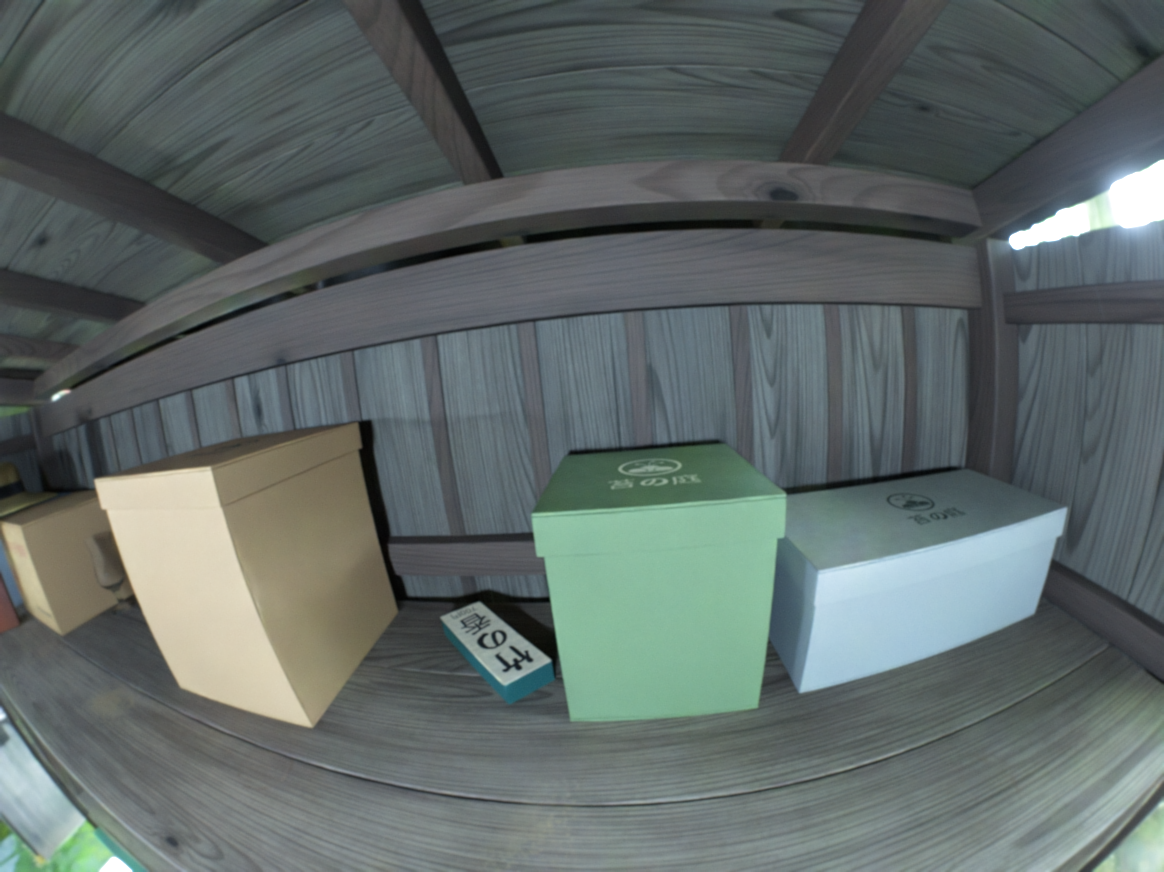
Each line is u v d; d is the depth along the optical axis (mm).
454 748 291
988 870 93
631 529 277
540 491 532
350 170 412
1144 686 124
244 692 294
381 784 245
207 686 299
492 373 511
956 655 289
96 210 228
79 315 404
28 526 294
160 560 268
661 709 313
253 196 396
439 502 549
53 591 321
